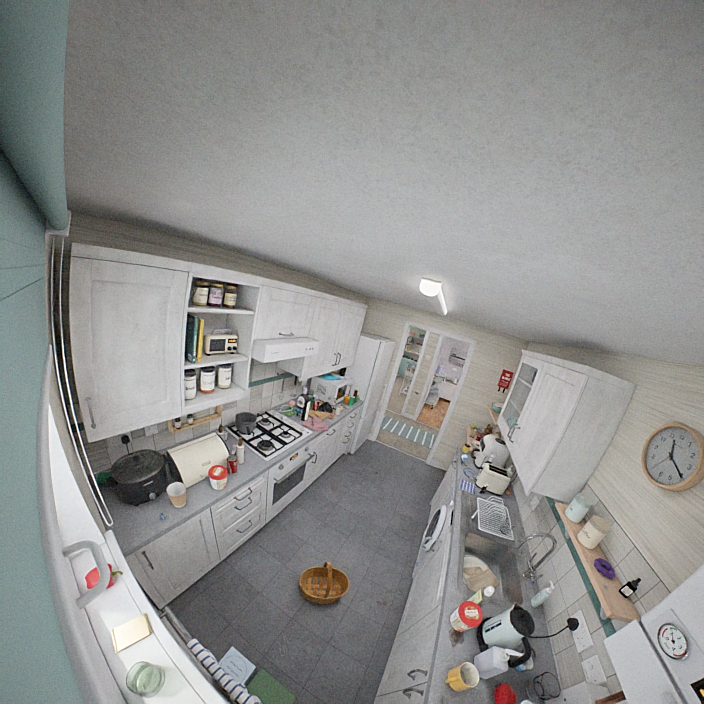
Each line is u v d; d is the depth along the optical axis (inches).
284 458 61.70
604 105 2.60
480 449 75.53
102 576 3.06
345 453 123.69
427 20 2.49
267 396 82.54
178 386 37.53
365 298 136.11
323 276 77.94
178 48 3.21
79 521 14.38
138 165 10.48
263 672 22.24
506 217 11.13
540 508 42.35
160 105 5.56
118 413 27.21
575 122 3.56
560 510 29.89
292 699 18.71
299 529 69.64
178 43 3.04
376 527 77.61
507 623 17.93
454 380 256.32
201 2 2.05
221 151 9.95
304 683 24.20
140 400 30.73
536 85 3.14
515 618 17.88
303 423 80.80
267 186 14.90
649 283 8.64
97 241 24.06
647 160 3.10
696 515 9.31
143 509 29.60
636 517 16.91
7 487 2.07
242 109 6.55
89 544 3.57
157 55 3.25
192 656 21.99
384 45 3.43
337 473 106.45
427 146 7.67
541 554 32.69
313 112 6.77
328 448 93.48
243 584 44.27
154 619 12.39
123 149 8.27
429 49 3.27
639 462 20.40
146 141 7.97
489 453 70.30
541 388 49.92
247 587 43.80
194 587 38.16
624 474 22.53
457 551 38.21
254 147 9.65
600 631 11.89
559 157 5.15
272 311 55.83
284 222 24.11
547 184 6.83
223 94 5.56
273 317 56.86
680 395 16.28
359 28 3.01
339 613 42.57
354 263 42.09
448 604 26.22
